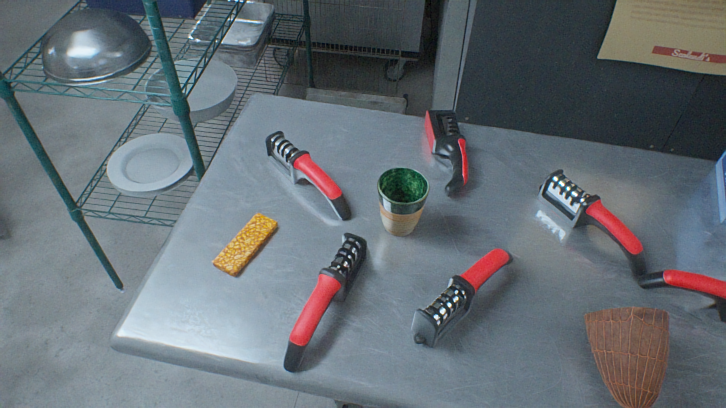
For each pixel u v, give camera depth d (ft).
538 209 2.979
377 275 2.647
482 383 2.281
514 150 3.317
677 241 2.842
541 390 2.265
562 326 2.478
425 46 9.584
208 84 6.035
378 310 2.512
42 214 6.671
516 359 2.360
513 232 2.860
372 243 2.785
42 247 6.318
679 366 2.346
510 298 2.575
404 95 7.641
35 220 6.602
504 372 2.317
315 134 3.382
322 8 7.857
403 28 7.912
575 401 2.234
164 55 3.345
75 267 6.134
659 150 3.660
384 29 7.969
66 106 8.178
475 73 3.522
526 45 3.296
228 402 5.110
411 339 2.414
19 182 7.046
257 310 2.499
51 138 7.662
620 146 3.370
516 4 3.115
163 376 5.271
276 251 2.737
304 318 2.286
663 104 3.387
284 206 2.952
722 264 2.741
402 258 2.723
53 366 5.301
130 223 6.604
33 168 7.233
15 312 5.707
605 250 2.791
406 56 8.221
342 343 2.393
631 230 2.889
